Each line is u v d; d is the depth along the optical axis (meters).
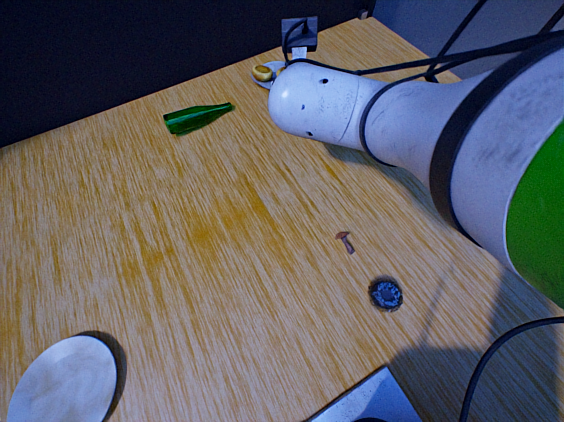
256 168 0.724
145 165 0.743
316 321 0.534
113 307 0.563
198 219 0.656
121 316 0.554
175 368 0.505
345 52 0.955
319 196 0.673
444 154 0.143
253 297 0.561
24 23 0.612
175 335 0.532
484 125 0.121
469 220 0.133
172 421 0.467
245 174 0.715
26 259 0.623
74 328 0.547
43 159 0.768
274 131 0.786
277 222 0.643
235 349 0.516
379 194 0.669
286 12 0.895
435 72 0.273
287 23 0.448
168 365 0.508
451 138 0.139
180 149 0.767
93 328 0.545
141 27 0.726
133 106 0.862
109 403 0.469
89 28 0.674
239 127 0.799
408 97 0.247
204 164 0.737
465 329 0.518
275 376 0.493
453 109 0.154
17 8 0.588
